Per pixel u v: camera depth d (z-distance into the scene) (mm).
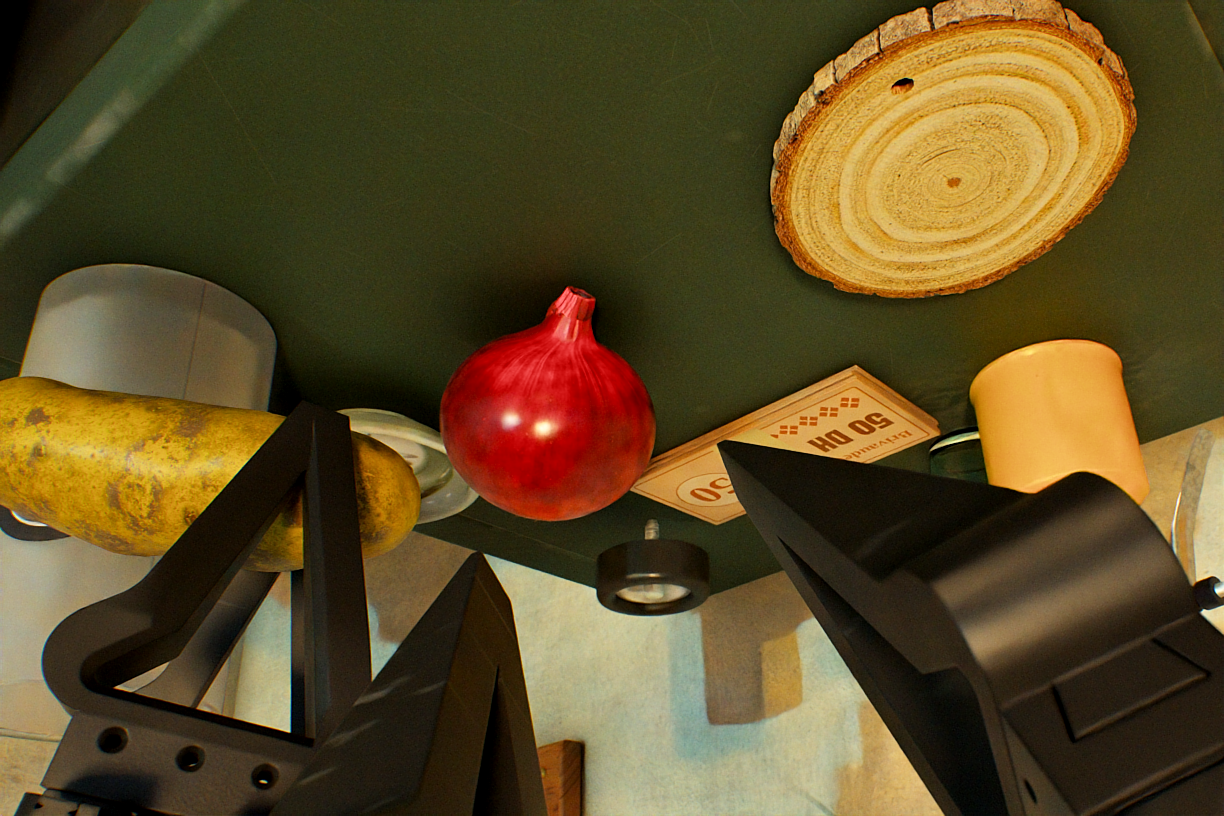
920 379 473
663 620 769
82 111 321
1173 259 408
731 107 321
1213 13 304
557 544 603
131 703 179
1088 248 398
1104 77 310
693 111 321
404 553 998
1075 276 413
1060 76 308
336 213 348
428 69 299
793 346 441
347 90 304
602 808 749
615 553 550
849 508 121
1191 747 80
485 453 372
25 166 344
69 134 322
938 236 369
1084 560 89
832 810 637
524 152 331
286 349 414
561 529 585
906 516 115
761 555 643
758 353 444
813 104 311
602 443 377
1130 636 89
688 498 545
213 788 180
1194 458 411
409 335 412
